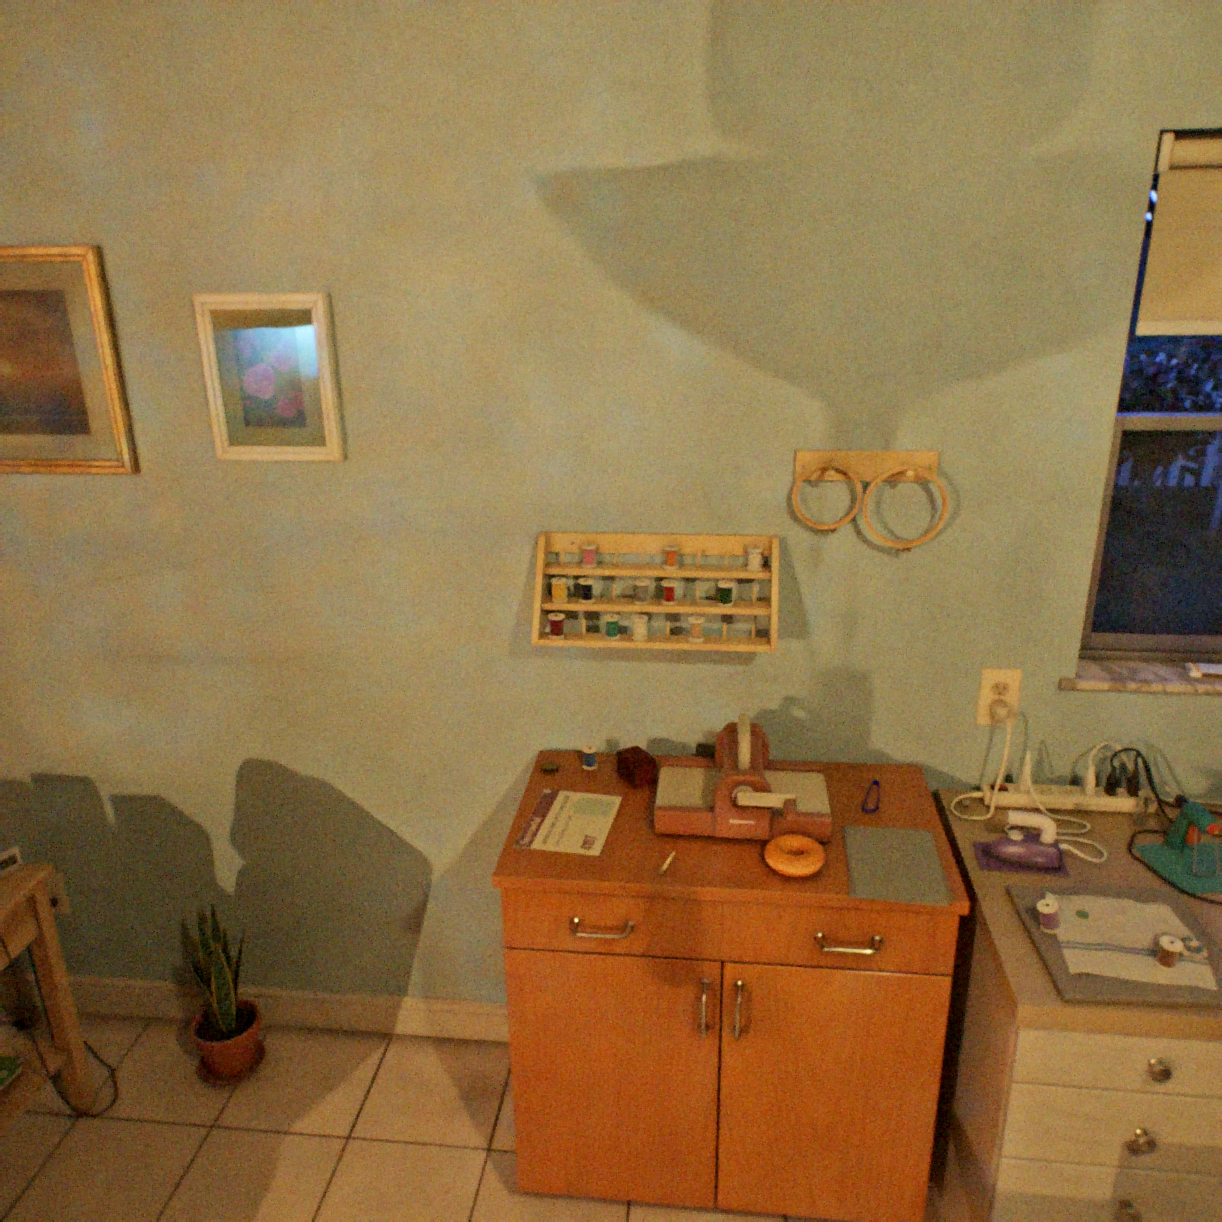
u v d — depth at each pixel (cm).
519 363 195.2
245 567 216.2
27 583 223.4
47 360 204.0
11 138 191.7
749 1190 195.7
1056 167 173.8
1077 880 180.2
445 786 229.0
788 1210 196.3
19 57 186.7
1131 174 172.9
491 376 196.6
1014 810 202.3
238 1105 233.1
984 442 190.4
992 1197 167.5
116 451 208.9
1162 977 154.7
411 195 187.1
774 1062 184.7
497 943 242.0
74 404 206.5
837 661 208.3
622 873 177.2
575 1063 190.0
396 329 195.6
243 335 197.7
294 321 195.7
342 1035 253.0
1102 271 178.4
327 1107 232.0
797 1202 195.3
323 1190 211.8
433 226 188.5
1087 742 208.2
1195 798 209.6
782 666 210.1
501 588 211.3
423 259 190.7
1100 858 186.4
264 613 219.4
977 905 176.1
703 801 190.5
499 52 177.4
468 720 222.6
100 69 185.8
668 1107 191.1
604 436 198.1
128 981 258.0
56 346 202.8
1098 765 209.6
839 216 180.1
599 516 203.6
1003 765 199.1
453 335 194.8
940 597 201.4
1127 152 171.9
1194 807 181.6
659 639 197.9
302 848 239.1
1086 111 170.5
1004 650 203.6
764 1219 204.0
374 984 250.4
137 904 250.2
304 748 229.8
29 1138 225.6
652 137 179.2
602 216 184.6
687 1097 189.7
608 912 177.8
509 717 221.2
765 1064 185.1
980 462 191.7
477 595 212.4
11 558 221.8
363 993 251.6
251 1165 217.9
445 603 213.8
